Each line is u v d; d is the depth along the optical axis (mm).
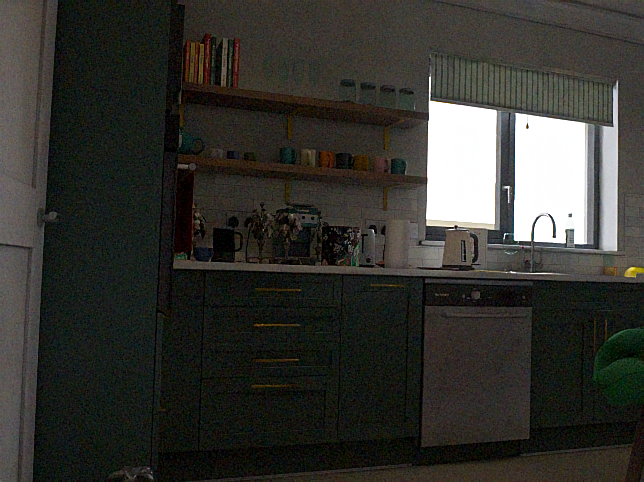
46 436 1757
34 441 1746
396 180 3287
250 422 2637
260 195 3269
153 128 1888
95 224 1822
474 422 2981
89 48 1833
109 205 1837
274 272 2688
